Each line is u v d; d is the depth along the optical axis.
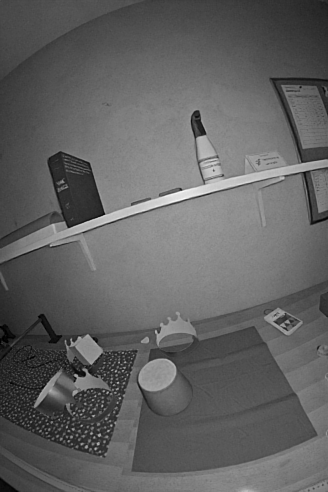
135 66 0.515
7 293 0.874
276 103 0.497
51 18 0.341
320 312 0.492
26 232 0.518
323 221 0.587
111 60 0.511
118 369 0.561
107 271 0.741
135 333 0.770
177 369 0.396
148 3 0.397
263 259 0.658
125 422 0.343
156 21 0.435
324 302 0.469
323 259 0.625
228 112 0.536
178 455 0.231
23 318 0.908
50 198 0.688
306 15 0.292
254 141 0.553
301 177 0.560
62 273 0.773
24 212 0.720
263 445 0.198
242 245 0.654
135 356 0.616
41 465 0.185
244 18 0.381
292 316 0.529
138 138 0.596
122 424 0.337
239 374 0.414
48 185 0.675
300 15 0.303
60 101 0.575
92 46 0.491
